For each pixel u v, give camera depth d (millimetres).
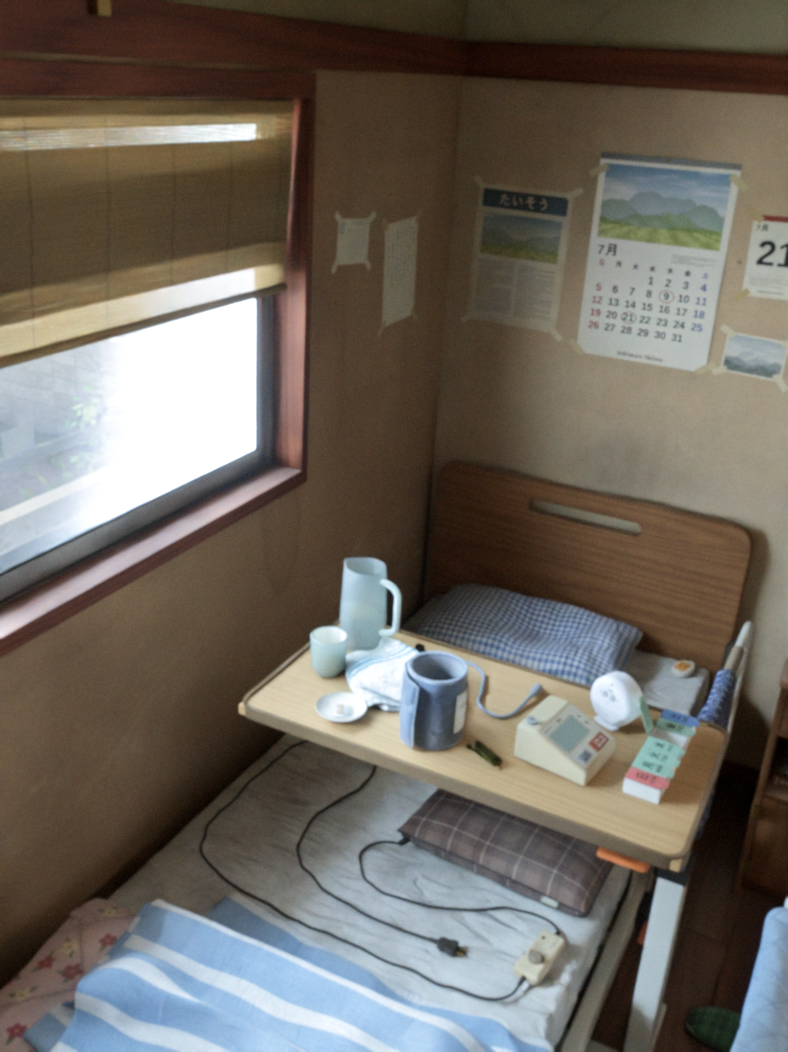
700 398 2650
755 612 2773
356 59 2138
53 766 1819
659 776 1685
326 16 2044
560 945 1832
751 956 2376
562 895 1897
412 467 2943
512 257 2753
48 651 1738
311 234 2145
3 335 1534
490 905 1945
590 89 2522
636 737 1833
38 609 1693
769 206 2426
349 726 1817
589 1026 1867
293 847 2056
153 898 1910
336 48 2062
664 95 2450
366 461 2666
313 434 2383
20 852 1792
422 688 1723
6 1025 1502
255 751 2484
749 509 2688
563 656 2599
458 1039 1493
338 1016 1523
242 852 2035
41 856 1846
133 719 2003
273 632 2428
